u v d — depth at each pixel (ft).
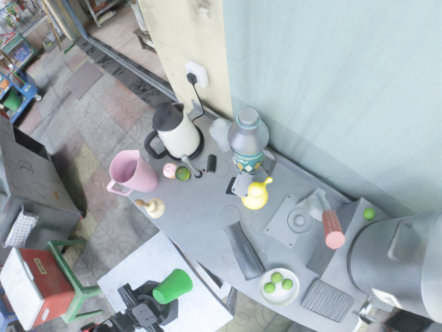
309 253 2.236
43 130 4.727
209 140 2.691
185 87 2.791
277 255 2.197
